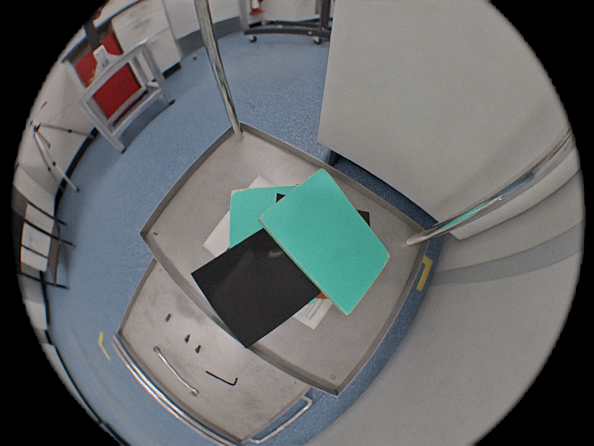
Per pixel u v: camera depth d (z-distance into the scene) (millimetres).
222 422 268
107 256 445
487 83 98
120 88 593
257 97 715
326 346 296
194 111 697
